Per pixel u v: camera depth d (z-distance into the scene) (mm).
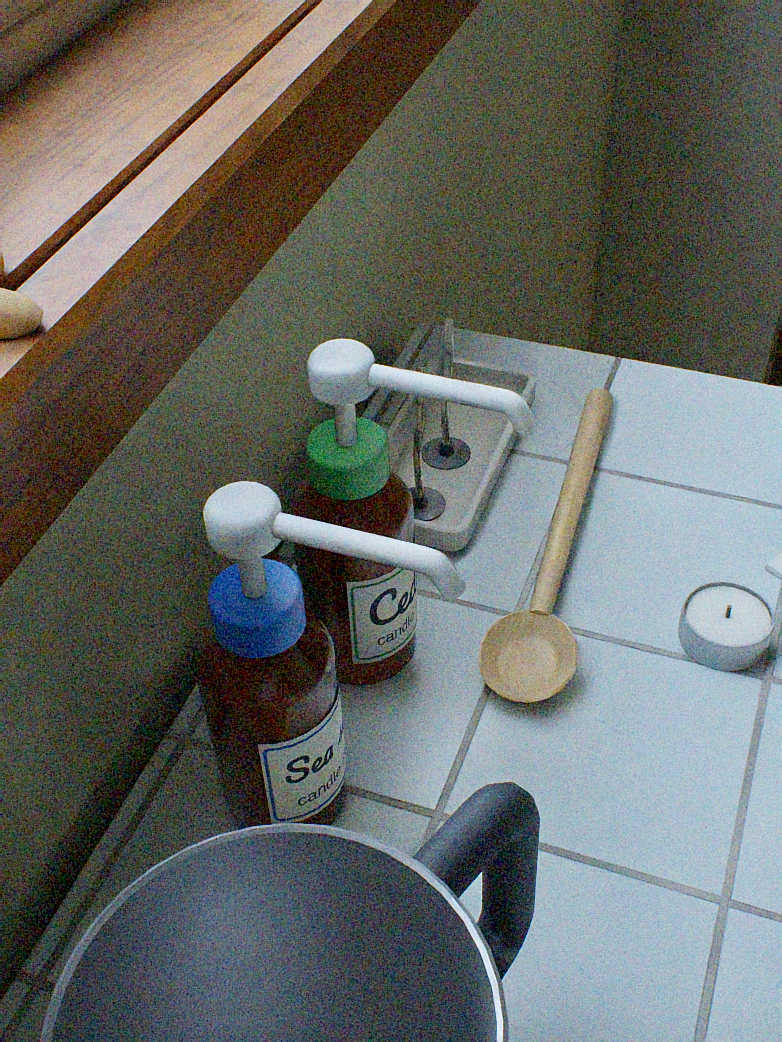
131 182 402
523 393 631
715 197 1261
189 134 426
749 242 1280
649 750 486
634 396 652
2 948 443
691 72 1186
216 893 320
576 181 1141
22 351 334
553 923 434
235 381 525
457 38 711
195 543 522
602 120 1197
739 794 470
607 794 472
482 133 804
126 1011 316
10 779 422
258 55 479
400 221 686
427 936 315
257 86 453
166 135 428
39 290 356
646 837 458
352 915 332
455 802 471
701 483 601
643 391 655
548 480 605
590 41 1062
